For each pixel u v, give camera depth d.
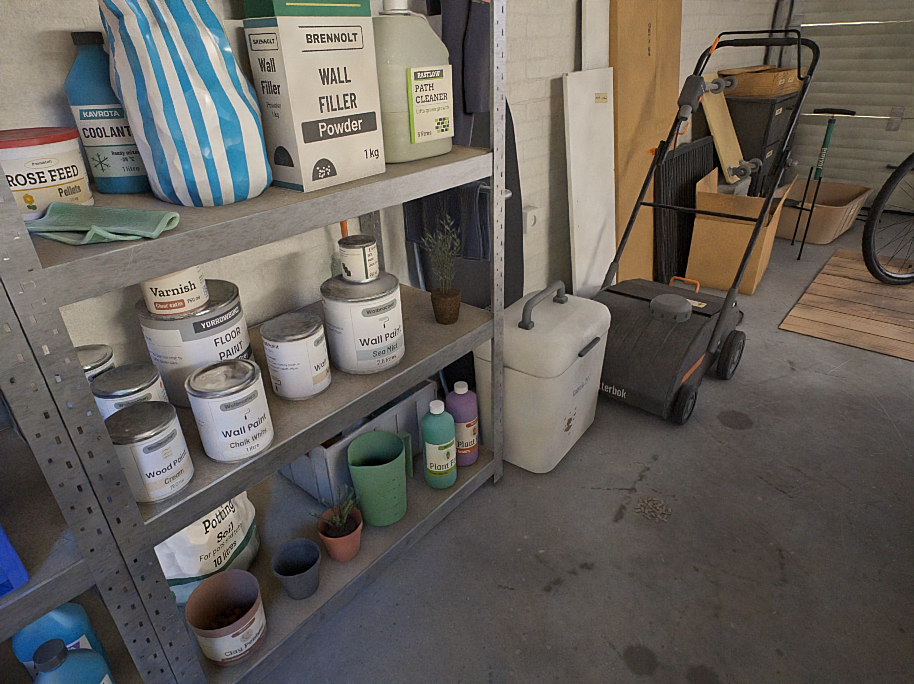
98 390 0.917
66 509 0.719
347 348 1.132
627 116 2.312
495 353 1.401
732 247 2.637
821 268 2.945
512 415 1.587
